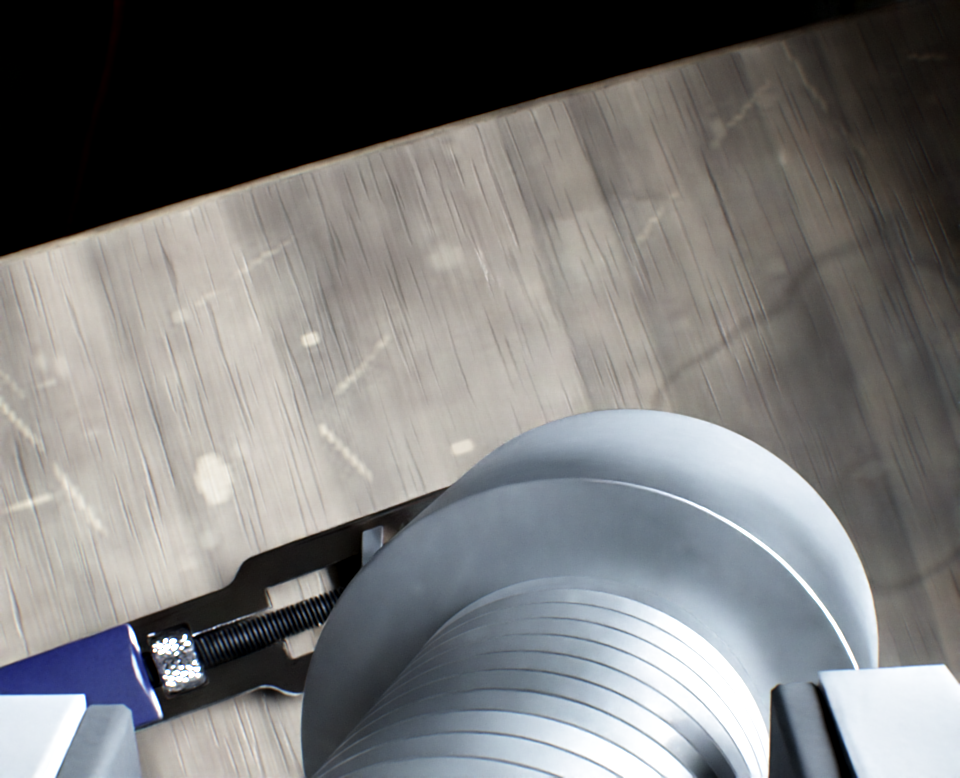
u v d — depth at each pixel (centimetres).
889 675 6.8
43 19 97.5
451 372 34.8
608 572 8.4
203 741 32.7
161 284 34.9
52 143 102.3
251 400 34.4
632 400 34.8
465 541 8.5
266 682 32.4
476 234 35.6
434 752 6.3
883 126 36.7
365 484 34.1
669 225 35.8
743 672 8.2
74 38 98.3
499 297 35.2
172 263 35.1
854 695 6.6
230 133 108.5
